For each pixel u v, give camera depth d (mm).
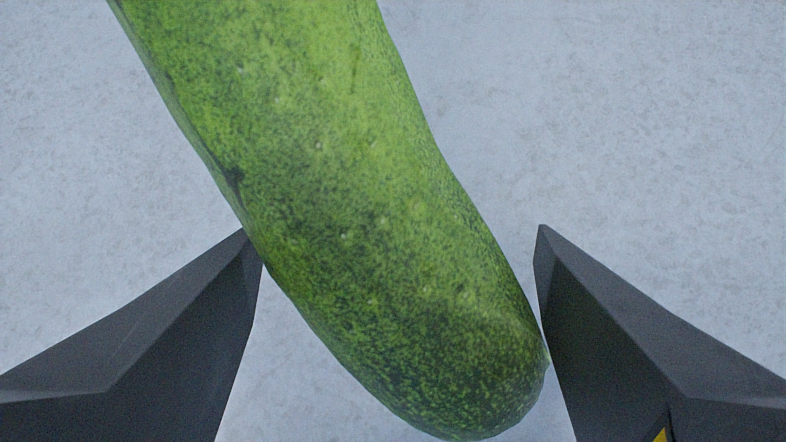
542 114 191
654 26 198
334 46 93
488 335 106
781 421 57
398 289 99
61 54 206
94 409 70
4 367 177
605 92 192
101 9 210
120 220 188
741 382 76
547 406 167
